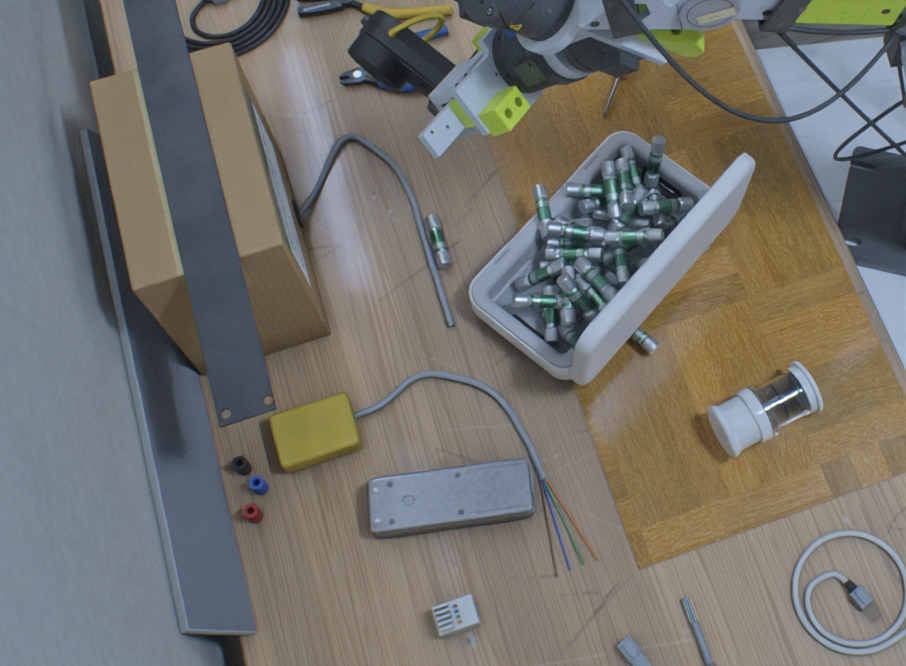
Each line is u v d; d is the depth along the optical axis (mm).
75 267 1098
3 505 771
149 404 1152
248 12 1425
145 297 1083
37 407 889
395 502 1165
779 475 1204
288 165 1343
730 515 1187
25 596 760
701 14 904
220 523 1163
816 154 1417
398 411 1229
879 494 1197
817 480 1202
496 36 1018
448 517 1160
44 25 1260
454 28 1417
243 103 1143
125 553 982
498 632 1141
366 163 1344
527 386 1241
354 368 1247
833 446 1216
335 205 1323
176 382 1203
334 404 1205
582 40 954
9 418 828
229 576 1139
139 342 1181
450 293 1282
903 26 952
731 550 1174
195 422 1200
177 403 1189
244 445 1213
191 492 1147
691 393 1238
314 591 1156
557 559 1170
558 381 1243
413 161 1346
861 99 1448
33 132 1100
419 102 1376
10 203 974
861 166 1411
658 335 1263
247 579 1160
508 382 1242
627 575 1164
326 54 1402
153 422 1145
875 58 957
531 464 1208
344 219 1316
